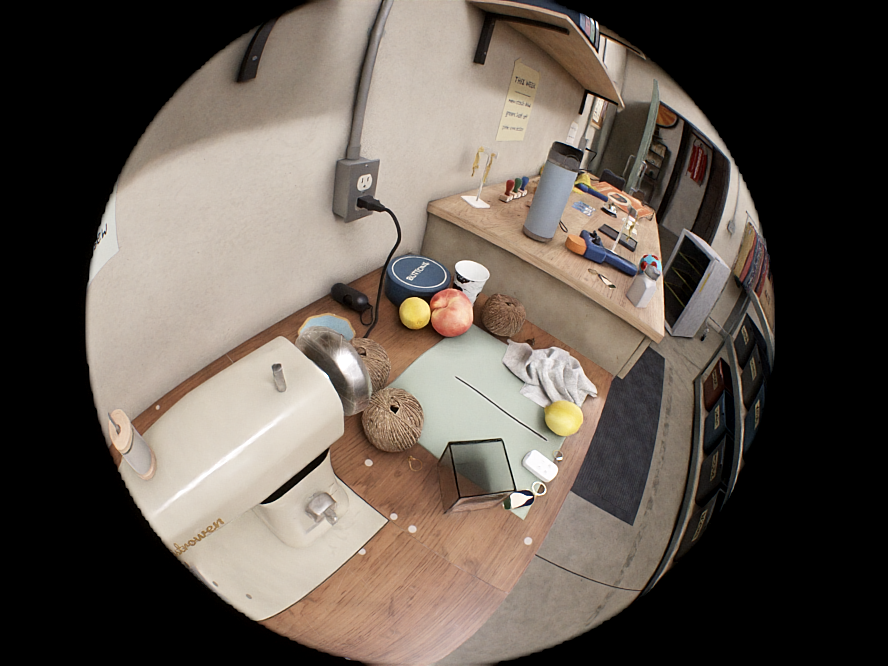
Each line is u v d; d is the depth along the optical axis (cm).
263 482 19.6
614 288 68.5
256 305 53.5
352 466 43.0
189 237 35.1
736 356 138.5
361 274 75.9
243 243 44.5
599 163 290.2
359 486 41.0
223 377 21.2
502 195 93.0
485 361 63.5
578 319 73.1
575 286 68.5
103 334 25.0
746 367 116.1
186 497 14.0
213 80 22.1
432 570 33.5
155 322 35.4
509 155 104.9
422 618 27.4
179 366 43.0
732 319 253.2
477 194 86.8
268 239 48.4
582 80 108.3
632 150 261.0
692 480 117.6
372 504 39.4
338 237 62.6
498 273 81.0
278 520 27.3
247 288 49.8
